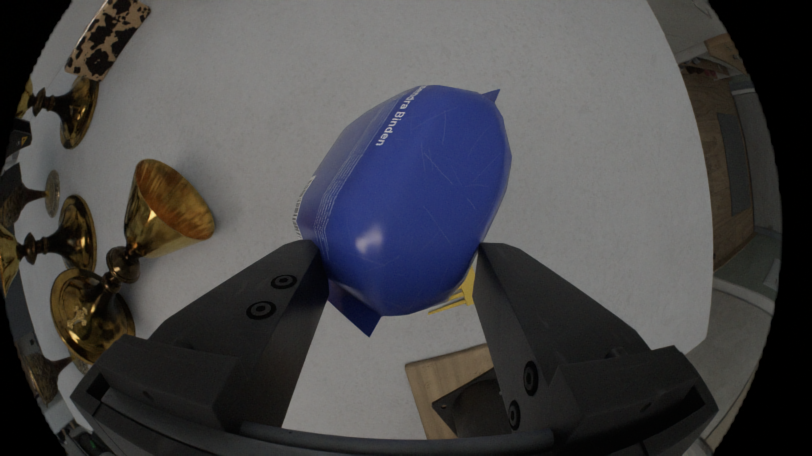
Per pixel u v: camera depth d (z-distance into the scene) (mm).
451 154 102
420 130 98
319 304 113
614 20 240
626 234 268
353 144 116
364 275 94
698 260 265
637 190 262
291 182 278
